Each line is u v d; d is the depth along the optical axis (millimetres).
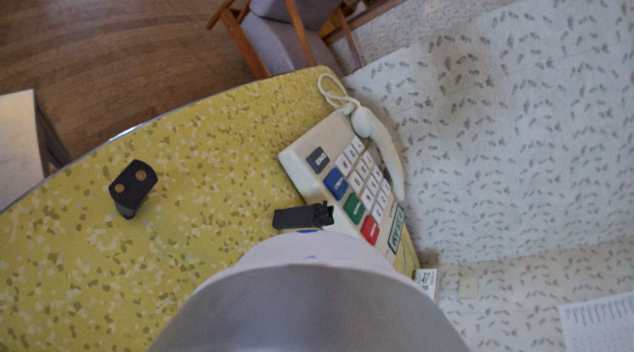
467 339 371
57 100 416
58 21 373
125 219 111
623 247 198
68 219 81
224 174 181
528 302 334
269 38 859
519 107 294
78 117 482
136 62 669
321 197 229
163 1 768
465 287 485
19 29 246
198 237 150
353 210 240
